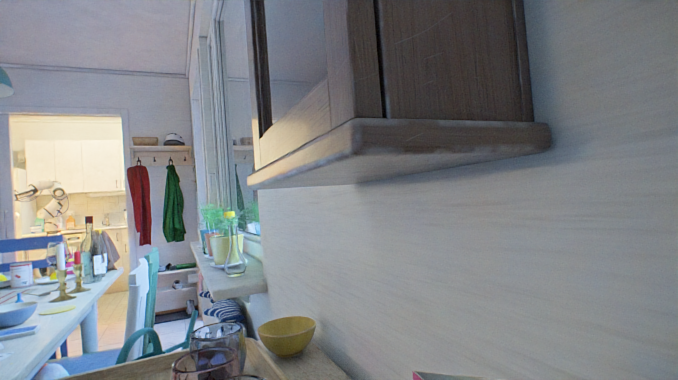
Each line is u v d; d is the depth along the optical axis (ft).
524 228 0.786
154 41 10.435
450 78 0.664
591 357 0.672
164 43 10.603
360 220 1.487
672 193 0.549
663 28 0.547
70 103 11.767
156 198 12.584
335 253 1.744
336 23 0.631
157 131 12.714
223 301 4.527
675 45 0.535
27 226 16.013
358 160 0.605
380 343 1.393
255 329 3.806
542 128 0.695
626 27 0.591
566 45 0.681
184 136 13.047
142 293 3.309
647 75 0.569
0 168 11.087
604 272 0.643
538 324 0.768
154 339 2.349
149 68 12.325
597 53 0.633
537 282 0.765
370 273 1.434
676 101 0.538
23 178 15.905
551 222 0.729
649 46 0.564
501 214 0.840
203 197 11.536
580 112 0.665
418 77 0.636
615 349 0.634
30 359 2.572
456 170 0.965
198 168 11.527
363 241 1.473
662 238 0.563
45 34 9.596
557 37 0.696
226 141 6.818
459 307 0.984
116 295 16.186
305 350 1.861
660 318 0.571
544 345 0.758
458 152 0.622
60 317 3.637
